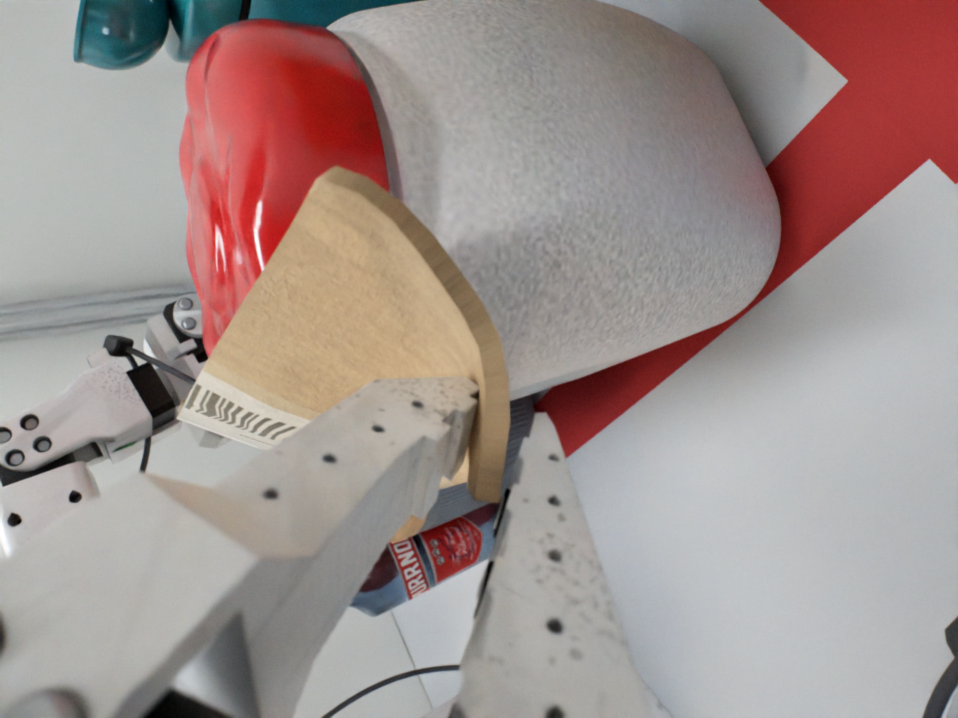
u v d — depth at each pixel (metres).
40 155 0.425
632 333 0.147
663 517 0.256
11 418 0.185
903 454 0.169
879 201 0.163
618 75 0.137
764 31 0.181
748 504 0.219
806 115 0.176
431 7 0.133
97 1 0.164
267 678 0.056
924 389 0.162
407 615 0.532
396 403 0.087
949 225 0.149
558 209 0.122
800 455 0.198
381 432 0.079
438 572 0.303
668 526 0.255
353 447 0.075
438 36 0.125
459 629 0.447
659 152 0.134
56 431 0.192
